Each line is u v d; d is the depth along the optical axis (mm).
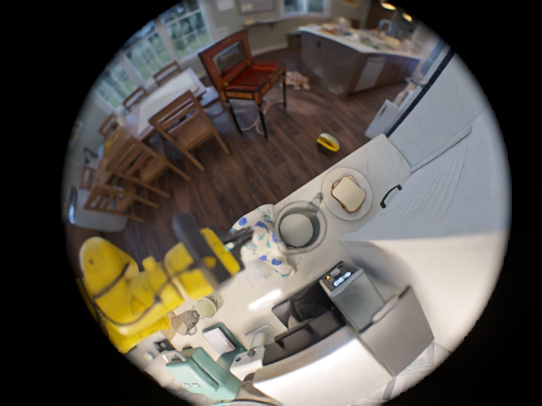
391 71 1608
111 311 61
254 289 444
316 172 1544
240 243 257
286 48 2527
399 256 194
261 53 2447
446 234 97
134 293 100
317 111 1791
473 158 116
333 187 511
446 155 297
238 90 971
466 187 106
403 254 181
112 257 99
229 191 1503
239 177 1542
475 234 57
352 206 480
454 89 178
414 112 389
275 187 1505
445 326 102
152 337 338
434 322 135
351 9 1592
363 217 504
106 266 84
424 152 453
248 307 425
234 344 351
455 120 243
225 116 1803
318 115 1769
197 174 1566
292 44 2369
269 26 1815
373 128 1377
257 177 1537
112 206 1136
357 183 513
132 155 762
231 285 447
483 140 98
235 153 1624
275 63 1112
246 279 453
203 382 133
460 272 78
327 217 507
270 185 1512
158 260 1292
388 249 218
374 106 1865
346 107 1828
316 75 1918
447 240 93
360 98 1908
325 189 518
